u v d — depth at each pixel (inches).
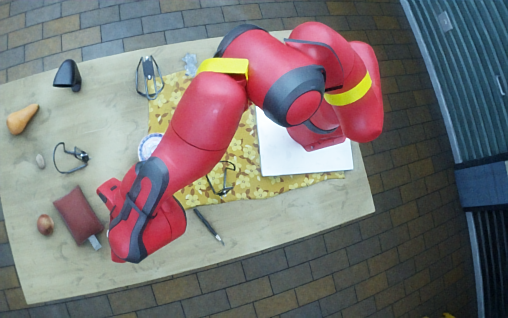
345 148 46.06
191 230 39.42
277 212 42.70
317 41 22.16
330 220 44.57
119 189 29.66
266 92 20.66
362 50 31.02
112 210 29.71
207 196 40.51
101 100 38.49
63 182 35.81
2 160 33.64
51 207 34.93
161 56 41.43
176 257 38.42
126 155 38.52
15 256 32.50
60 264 34.20
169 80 41.23
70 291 34.01
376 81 30.82
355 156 47.08
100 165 37.44
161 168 22.04
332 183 45.43
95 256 35.67
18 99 35.20
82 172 36.68
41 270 33.31
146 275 37.07
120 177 37.95
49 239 34.26
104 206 36.90
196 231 39.56
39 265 33.34
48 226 32.78
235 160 42.15
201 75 20.79
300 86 19.88
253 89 21.34
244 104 21.80
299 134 42.63
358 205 46.09
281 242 42.26
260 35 22.27
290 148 43.77
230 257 40.21
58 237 34.65
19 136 34.74
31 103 35.71
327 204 44.78
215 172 41.24
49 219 33.12
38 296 32.60
